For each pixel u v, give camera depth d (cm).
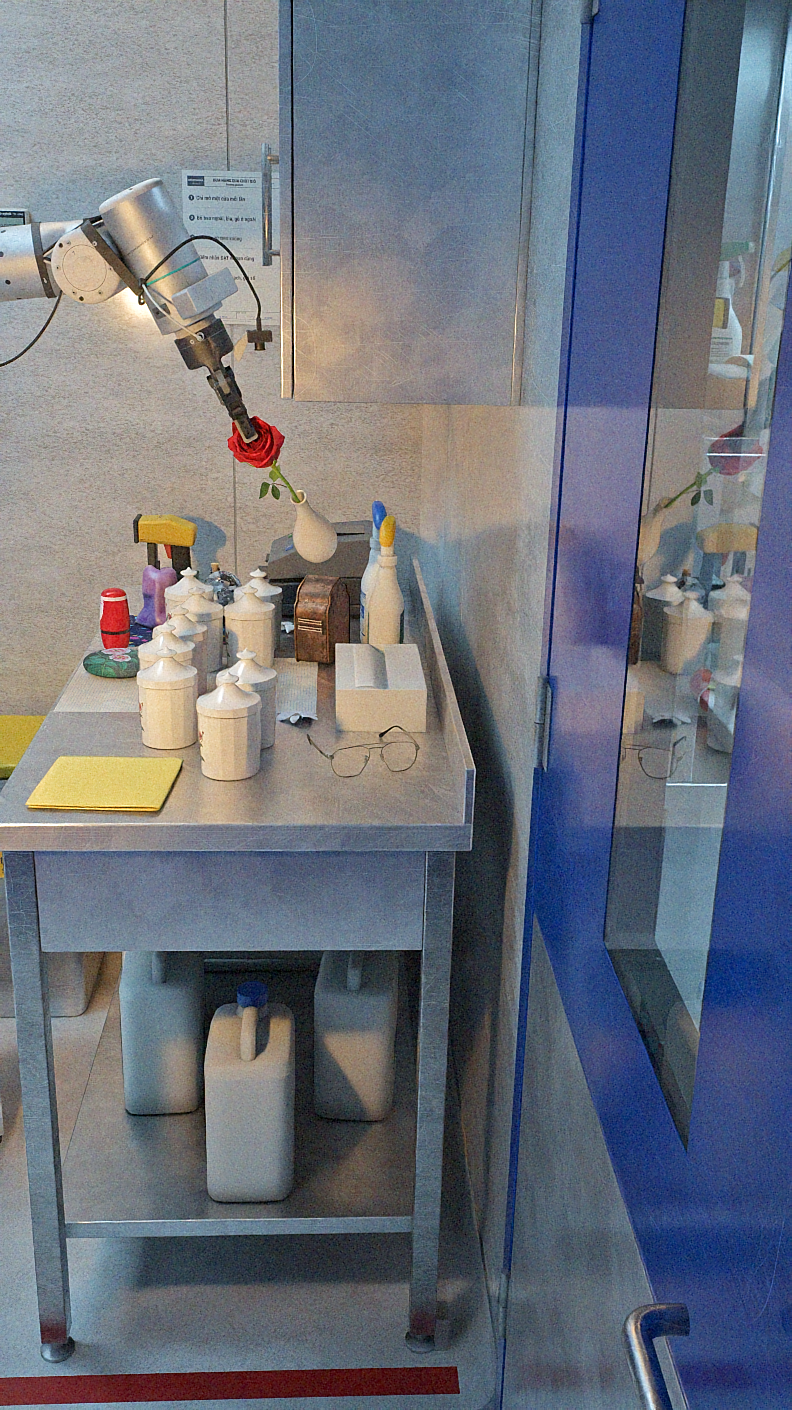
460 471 253.4
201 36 258.8
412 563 280.7
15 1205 232.5
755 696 77.8
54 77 259.9
